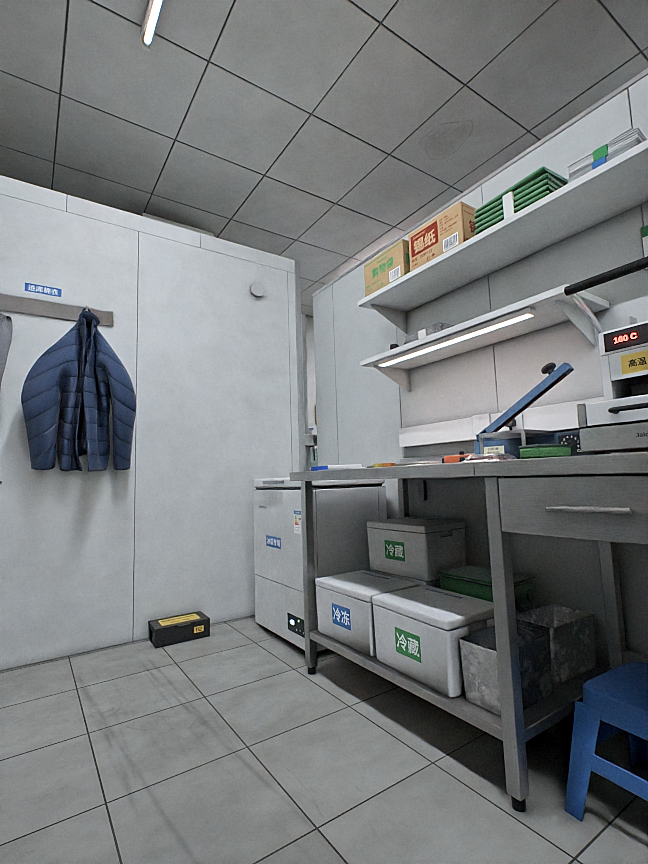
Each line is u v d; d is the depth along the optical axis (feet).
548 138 5.784
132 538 7.811
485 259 6.025
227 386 9.127
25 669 6.622
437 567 5.951
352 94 7.861
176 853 3.249
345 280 9.470
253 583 8.989
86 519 7.443
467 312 6.784
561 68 7.485
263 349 9.695
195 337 8.853
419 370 7.580
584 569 5.247
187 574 8.276
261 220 11.584
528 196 5.104
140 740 4.694
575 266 5.453
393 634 4.878
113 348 7.968
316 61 7.216
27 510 6.998
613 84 7.826
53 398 6.800
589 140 5.365
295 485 7.092
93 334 7.389
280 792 3.847
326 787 3.891
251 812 3.626
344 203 10.981
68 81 7.429
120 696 5.683
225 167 9.585
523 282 6.025
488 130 8.790
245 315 9.536
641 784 3.120
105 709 5.366
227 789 3.906
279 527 7.520
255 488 9.237
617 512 2.820
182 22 6.536
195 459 8.591
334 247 13.065
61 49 6.883
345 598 5.632
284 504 7.402
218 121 8.354
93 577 7.410
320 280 15.222
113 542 7.635
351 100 7.986
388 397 8.211
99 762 4.344
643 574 4.747
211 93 7.747
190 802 3.762
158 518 8.092
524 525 3.491
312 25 6.641
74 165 9.385
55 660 6.928
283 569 7.356
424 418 7.448
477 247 5.698
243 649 7.132
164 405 8.368
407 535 6.111
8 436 6.961
